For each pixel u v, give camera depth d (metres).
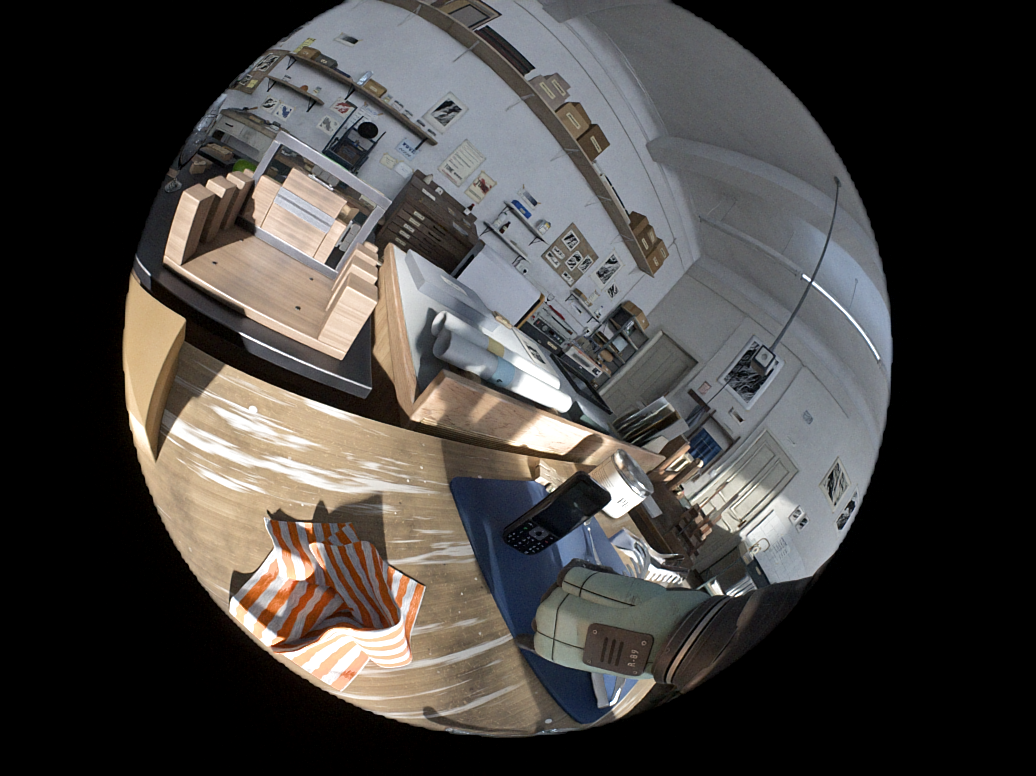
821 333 2.351
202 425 0.120
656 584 0.102
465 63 1.654
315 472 0.188
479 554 0.238
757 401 3.129
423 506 0.248
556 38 1.620
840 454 1.671
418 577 0.178
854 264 1.029
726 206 2.789
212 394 0.144
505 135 2.291
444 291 0.782
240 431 0.151
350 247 0.393
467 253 2.366
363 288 0.294
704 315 4.206
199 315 0.169
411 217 1.981
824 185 0.909
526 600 0.217
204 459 0.106
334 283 0.382
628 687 0.124
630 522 0.551
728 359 3.681
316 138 1.612
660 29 0.937
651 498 1.285
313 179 0.302
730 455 3.150
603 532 0.431
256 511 0.120
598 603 0.108
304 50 0.753
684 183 3.171
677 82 1.592
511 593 0.216
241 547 0.089
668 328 4.617
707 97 1.474
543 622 0.117
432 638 0.133
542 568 0.272
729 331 3.800
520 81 1.762
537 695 0.107
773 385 3.005
